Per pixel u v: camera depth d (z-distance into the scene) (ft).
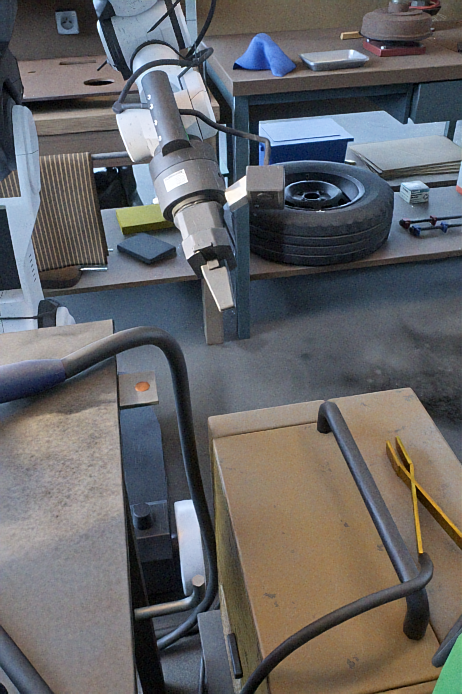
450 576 2.129
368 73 5.291
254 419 2.782
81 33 6.475
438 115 5.662
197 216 2.364
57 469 1.748
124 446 4.854
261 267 6.641
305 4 6.723
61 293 6.125
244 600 2.225
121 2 2.885
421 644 1.942
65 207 5.280
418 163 8.873
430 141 9.616
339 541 2.254
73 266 6.121
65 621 1.383
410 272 8.012
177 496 5.141
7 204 3.064
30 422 1.907
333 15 6.846
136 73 2.527
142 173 11.047
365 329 7.009
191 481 2.955
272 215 6.418
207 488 5.203
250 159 7.869
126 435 4.952
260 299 7.572
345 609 1.793
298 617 2.023
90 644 1.339
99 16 2.956
